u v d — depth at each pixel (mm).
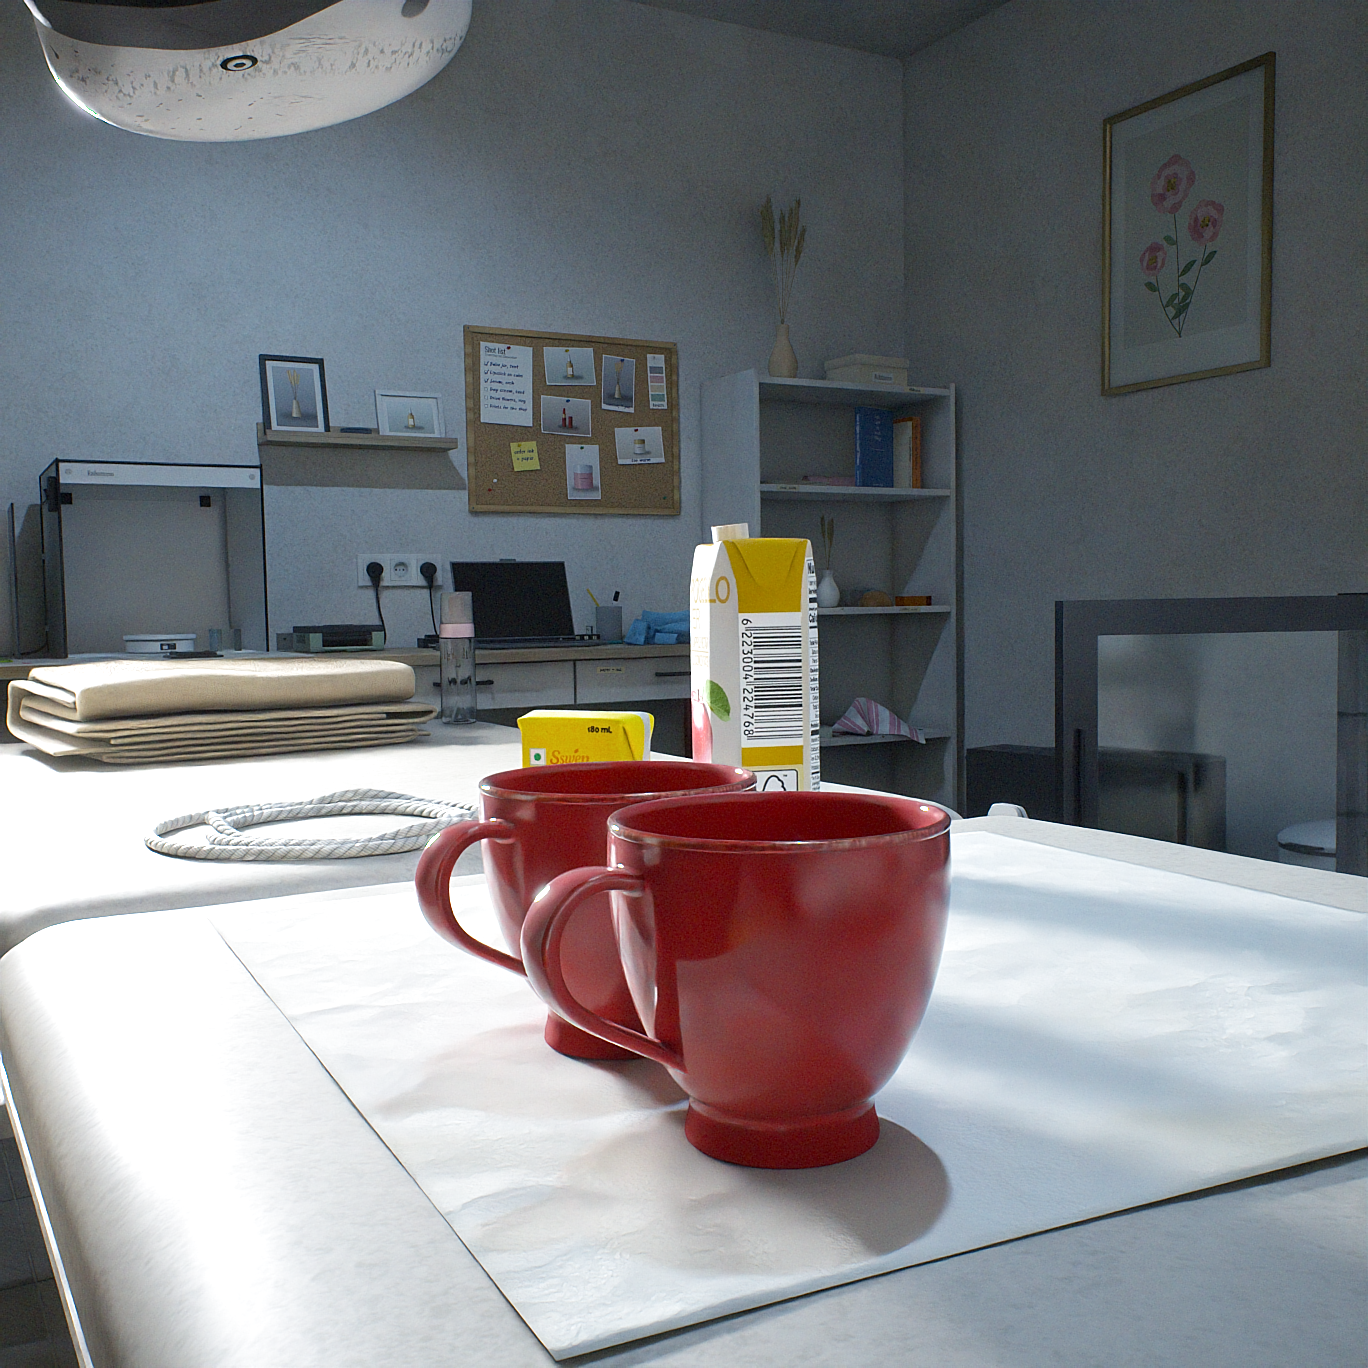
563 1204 376
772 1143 396
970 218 4179
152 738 1469
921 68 4341
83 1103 490
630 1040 387
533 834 473
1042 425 3960
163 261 3389
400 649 3524
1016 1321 314
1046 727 3998
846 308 4353
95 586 3284
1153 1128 423
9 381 3241
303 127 375
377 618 3679
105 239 3326
